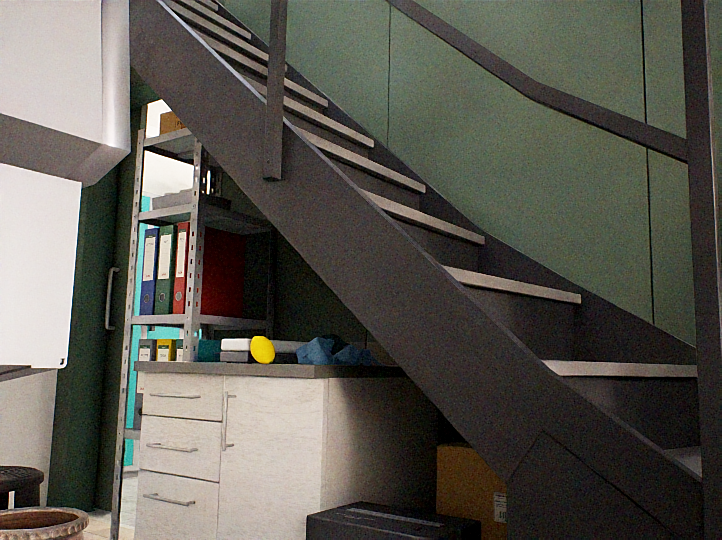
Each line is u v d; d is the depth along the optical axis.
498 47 2.147
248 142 1.684
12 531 1.304
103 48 0.379
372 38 2.452
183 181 5.367
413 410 1.985
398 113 2.342
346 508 1.598
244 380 1.806
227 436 1.817
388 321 1.377
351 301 1.438
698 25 1.068
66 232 0.383
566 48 2.014
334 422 1.675
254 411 1.771
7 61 0.331
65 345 0.378
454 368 1.278
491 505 1.672
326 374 1.660
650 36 1.875
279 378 1.735
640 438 1.080
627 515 1.073
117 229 3.520
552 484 1.148
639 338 1.759
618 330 1.792
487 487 1.683
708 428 0.989
